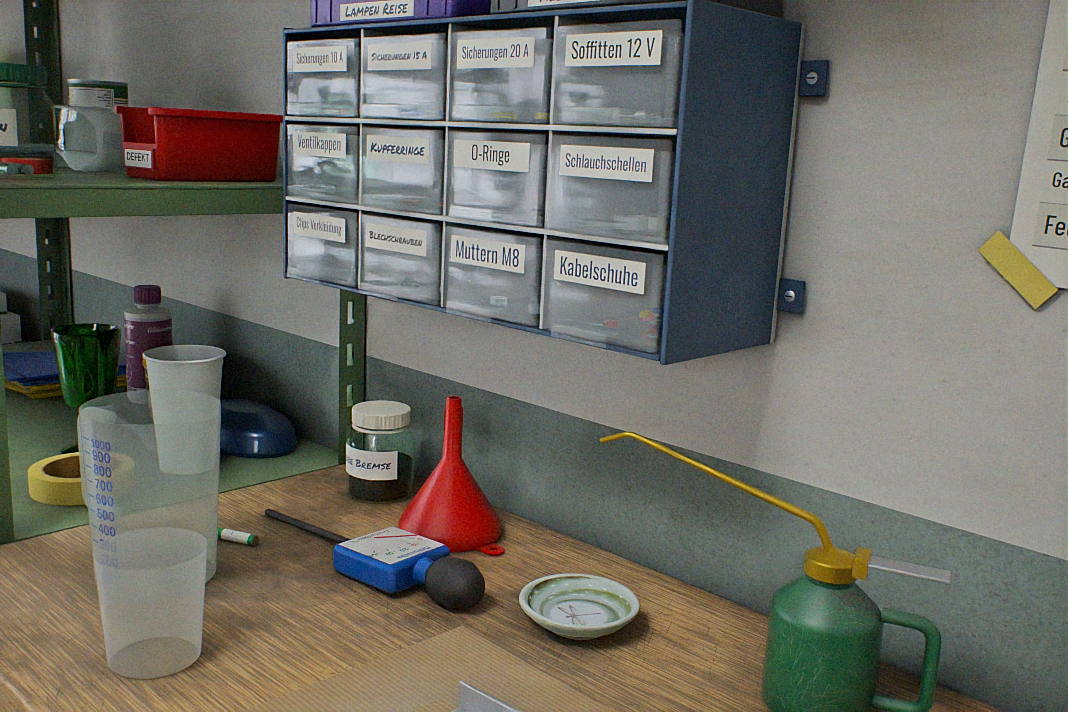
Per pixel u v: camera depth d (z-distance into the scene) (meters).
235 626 0.777
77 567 0.866
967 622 0.729
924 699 0.671
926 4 0.698
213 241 1.416
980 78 0.679
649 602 0.854
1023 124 0.664
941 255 0.711
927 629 0.662
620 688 0.716
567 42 0.726
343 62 0.911
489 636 0.782
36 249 1.873
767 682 0.696
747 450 0.843
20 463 1.149
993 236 0.681
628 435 0.727
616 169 0.708
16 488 1.071
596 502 0.968
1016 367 0.685
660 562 0.922
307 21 1.201
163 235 1.518
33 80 0.945
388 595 0.843
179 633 0.762
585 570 0.912
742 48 0.701
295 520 0.969
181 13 1.403
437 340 1.104
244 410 1.240
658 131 0.681
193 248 1.459
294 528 0.975
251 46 1.291
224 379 1.441
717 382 0.855
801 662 0.667
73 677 0.695
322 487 1.091
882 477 0.762
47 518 0.995
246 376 1.397
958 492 0.723
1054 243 0.655
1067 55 0.637
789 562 0.827
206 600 0.818
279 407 1.347
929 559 0.744
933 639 0.661
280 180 1.184
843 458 0.782
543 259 0.775
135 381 1.401
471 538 0.937
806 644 0.663
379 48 0.873
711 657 0.766
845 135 0.750
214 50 1.354
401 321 1.144
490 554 0.930
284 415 1.273
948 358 0.716
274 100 1.269
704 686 0.724
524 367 1.015
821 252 0.775
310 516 1.007
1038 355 0.674
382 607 0.821
